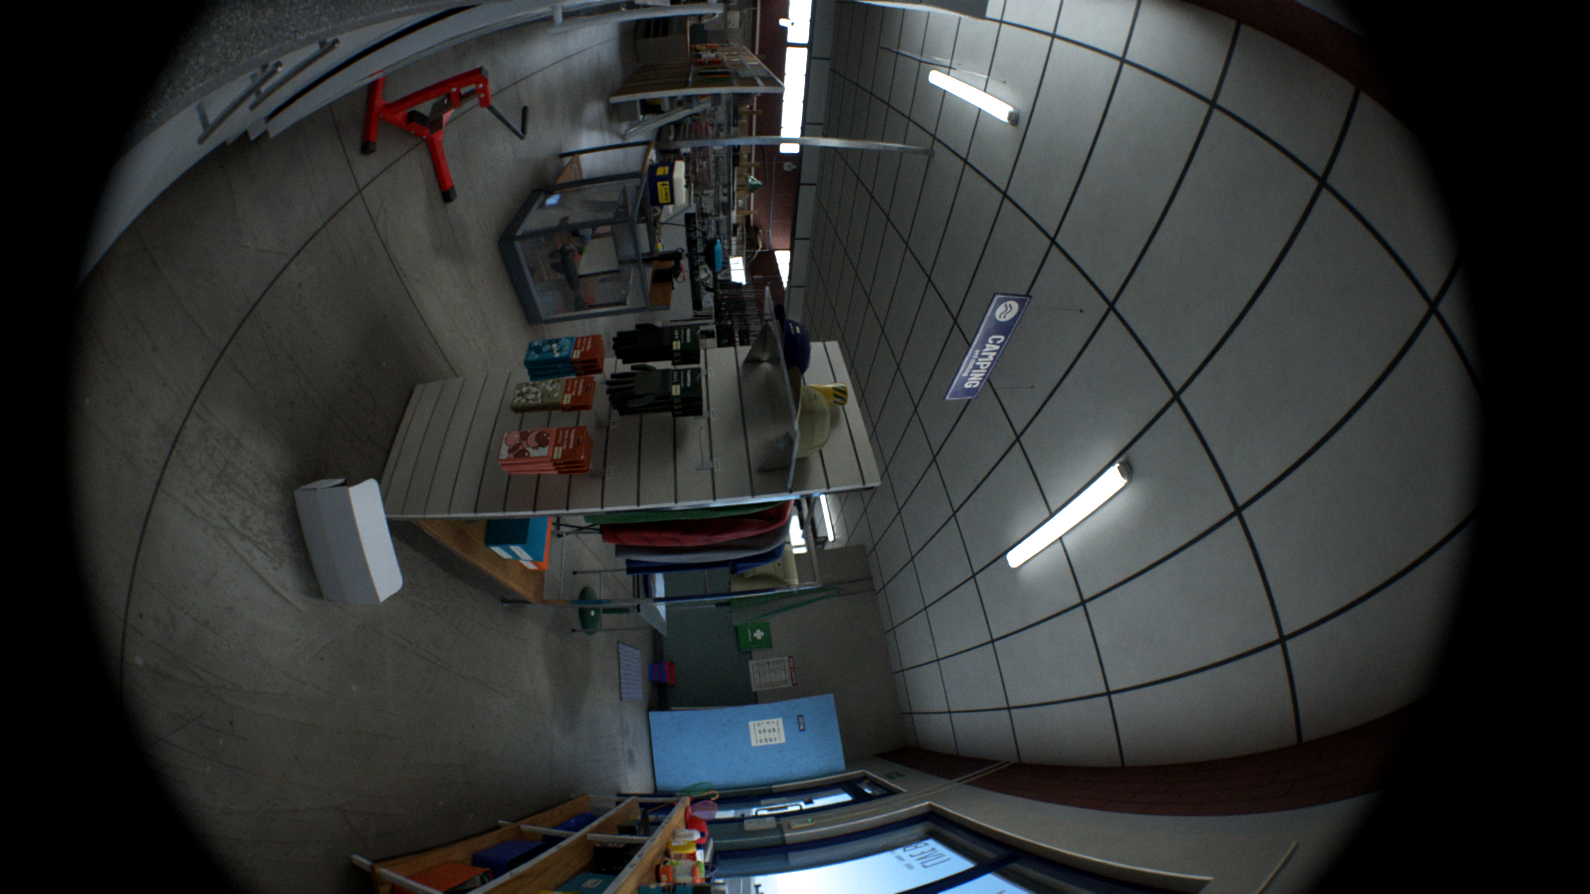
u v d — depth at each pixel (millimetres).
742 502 1152
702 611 5744
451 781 967
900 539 5013
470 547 1323
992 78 2146
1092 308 1890
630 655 4037
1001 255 2632
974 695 3206
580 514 1100
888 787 3030
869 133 4474
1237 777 599
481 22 436
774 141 3030
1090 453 2025
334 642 699
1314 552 651
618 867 1165
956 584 3658
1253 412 985
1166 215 1259
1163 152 1147
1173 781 925
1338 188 369
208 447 375
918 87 3130
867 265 5295
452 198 1413
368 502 789
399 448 1127
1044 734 2182
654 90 4325
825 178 6576
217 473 399
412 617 1108
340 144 692
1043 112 1824
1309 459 713
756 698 5068
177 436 277
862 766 4019
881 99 3930
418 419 1201
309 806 330
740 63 5944
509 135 1917
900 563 5035
